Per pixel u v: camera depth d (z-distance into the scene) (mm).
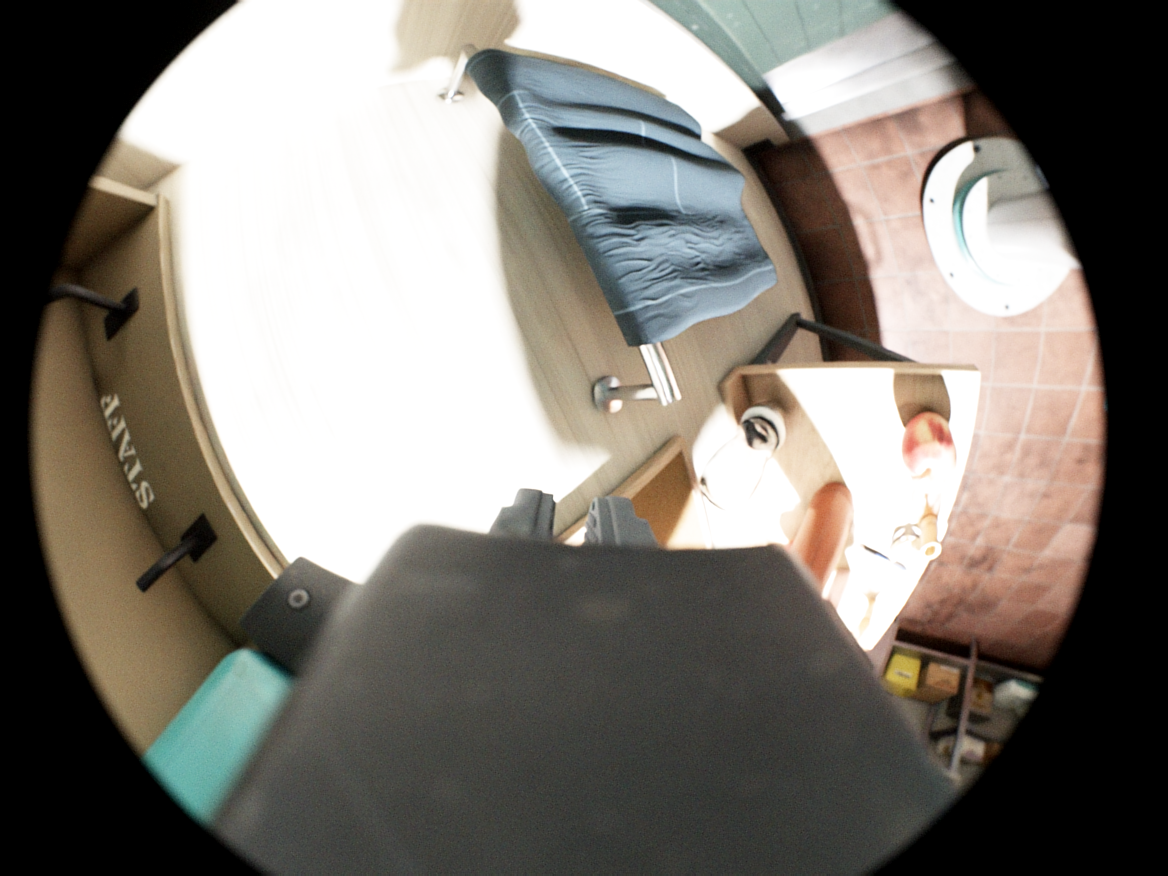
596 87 158
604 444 300
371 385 191
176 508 71
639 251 196
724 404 404
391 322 194
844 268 629
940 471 121
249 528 124
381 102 126
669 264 219
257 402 137
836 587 330
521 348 250
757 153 586
